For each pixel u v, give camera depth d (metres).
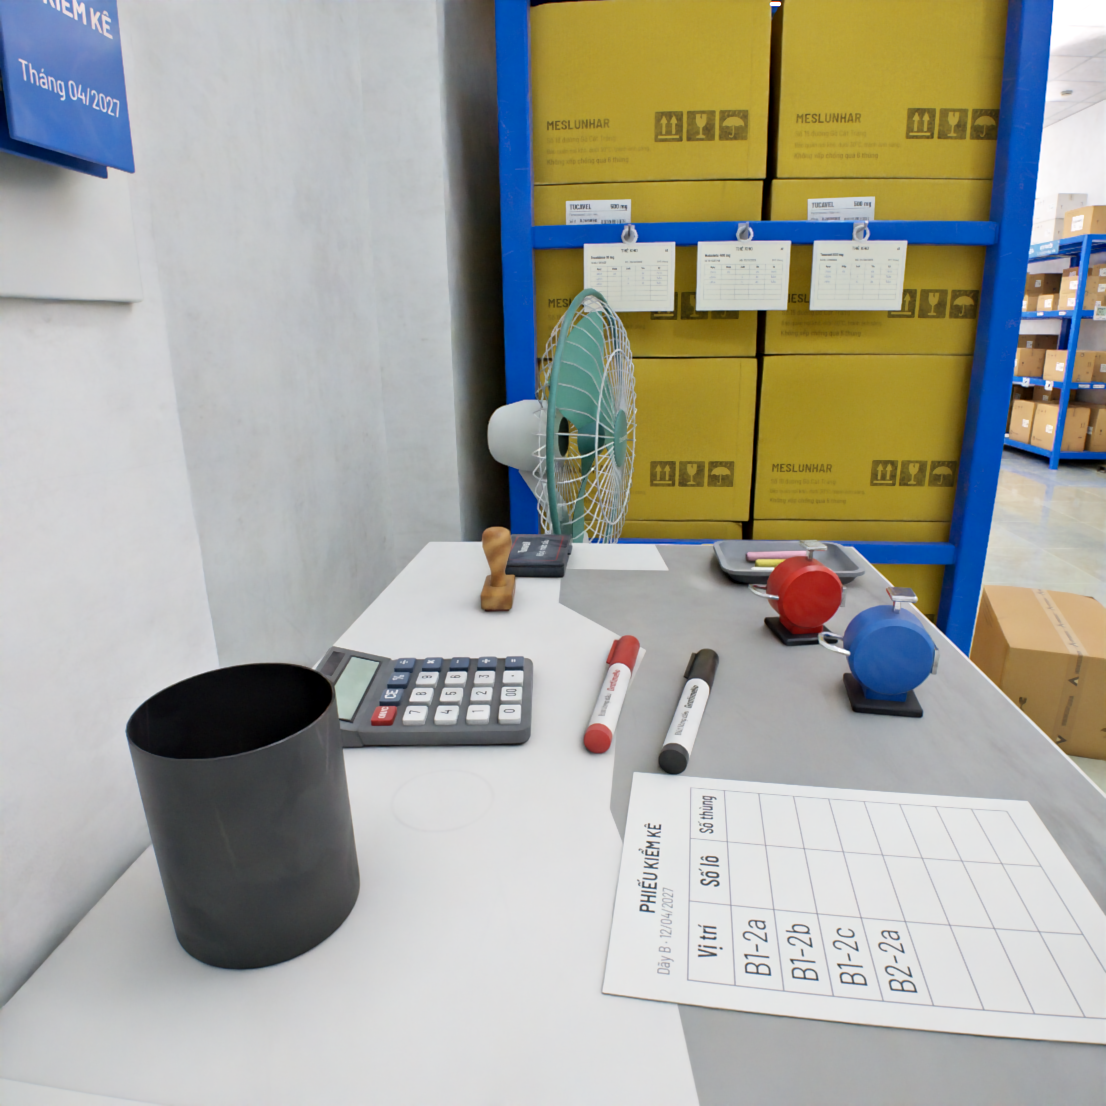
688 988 0.265
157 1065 0.235
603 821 0.363
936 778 0.389
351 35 1.164
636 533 1.479
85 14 0.267
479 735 0.429
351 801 0.382
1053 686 1.907
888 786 0.384
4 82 0.233
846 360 1.338
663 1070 0.234
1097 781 1.820
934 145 1.215
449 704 0.458
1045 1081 0.222
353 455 1.235
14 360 0.287
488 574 0.746
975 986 0.259
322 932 0.288
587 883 0.321
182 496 0.409
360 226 1.240
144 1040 0.244
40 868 0.302
